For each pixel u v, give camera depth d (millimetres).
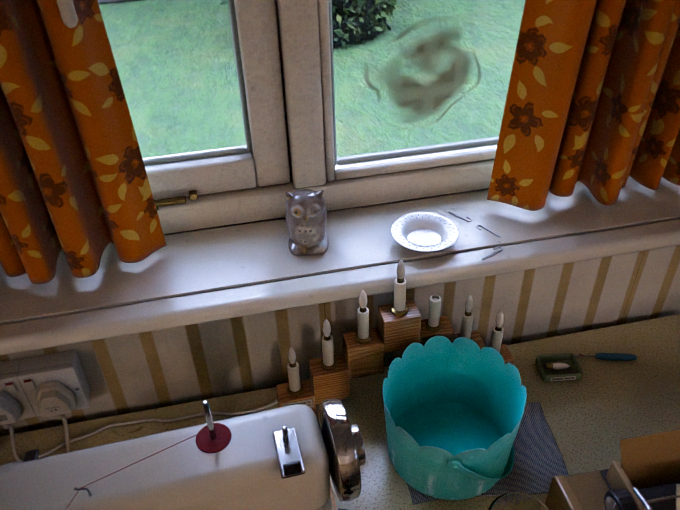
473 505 853
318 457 599
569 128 963
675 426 941
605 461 899
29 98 739
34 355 911
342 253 957
